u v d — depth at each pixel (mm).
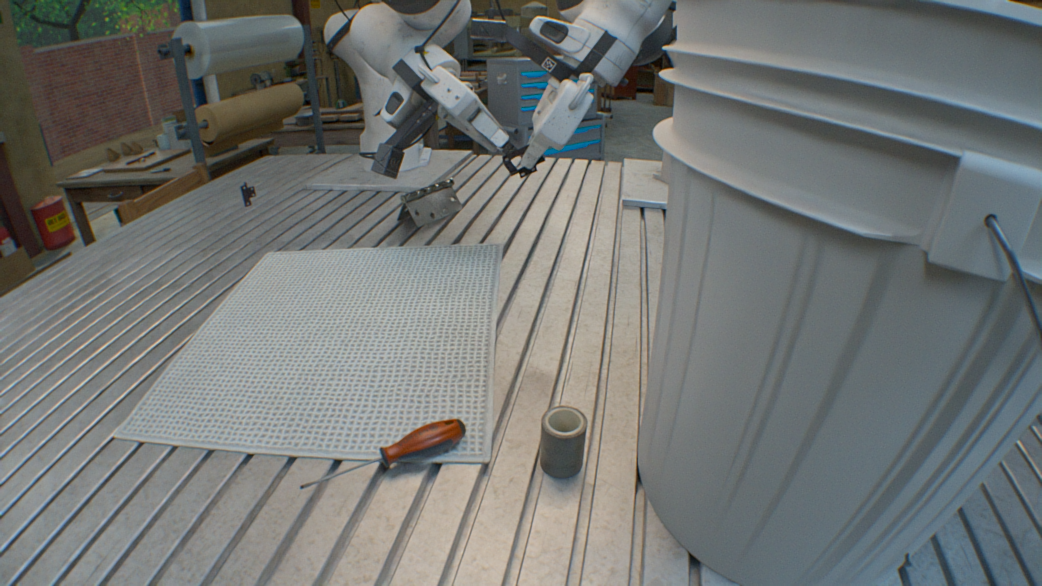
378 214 901
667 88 7892
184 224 916
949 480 183
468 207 921
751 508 250
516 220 859
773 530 245
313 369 497
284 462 388
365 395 463
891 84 125
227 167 2214
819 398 195
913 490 190
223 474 369
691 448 281
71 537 289
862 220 152
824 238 168
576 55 523
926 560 272
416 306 607
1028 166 104
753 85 174
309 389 468
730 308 223
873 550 223
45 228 3043
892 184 141
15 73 2671
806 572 248
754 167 187
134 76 8830
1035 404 156
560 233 806
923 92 118
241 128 1818
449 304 610
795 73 155
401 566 308
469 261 714
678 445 295
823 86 147
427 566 309
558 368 504
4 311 604
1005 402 152
